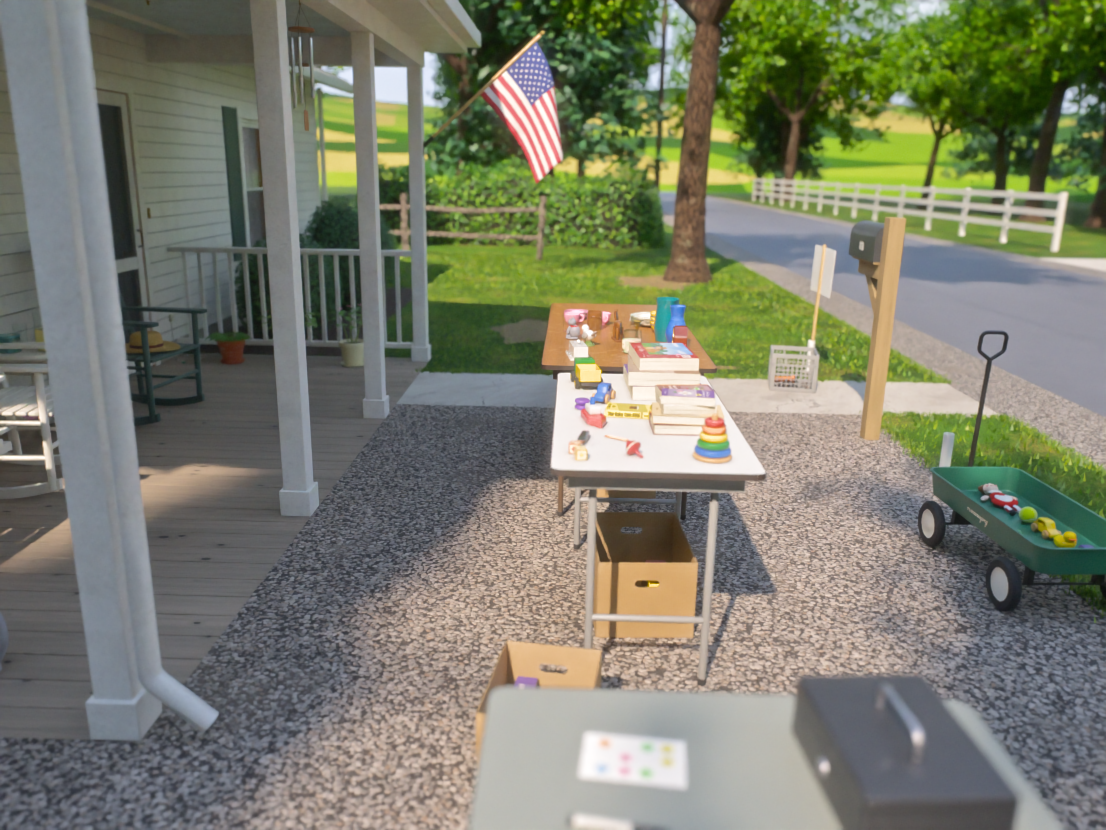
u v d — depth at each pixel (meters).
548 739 1.343
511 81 6.736
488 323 9.103
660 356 3.250
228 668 2.795
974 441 3.852
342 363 7.103
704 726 1.381
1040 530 3.429
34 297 5.366
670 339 4.152
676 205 12.629
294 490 3.999
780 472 4.713
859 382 6.785
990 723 2.578
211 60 6.684
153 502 4.153
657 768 1.280
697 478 2.456
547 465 4.759
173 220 7.212
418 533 3.850
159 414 5.292
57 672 2.758
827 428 5.543
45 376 5.498
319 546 3.702
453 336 8.369
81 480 2.248
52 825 2.122
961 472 3.882
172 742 2.433
